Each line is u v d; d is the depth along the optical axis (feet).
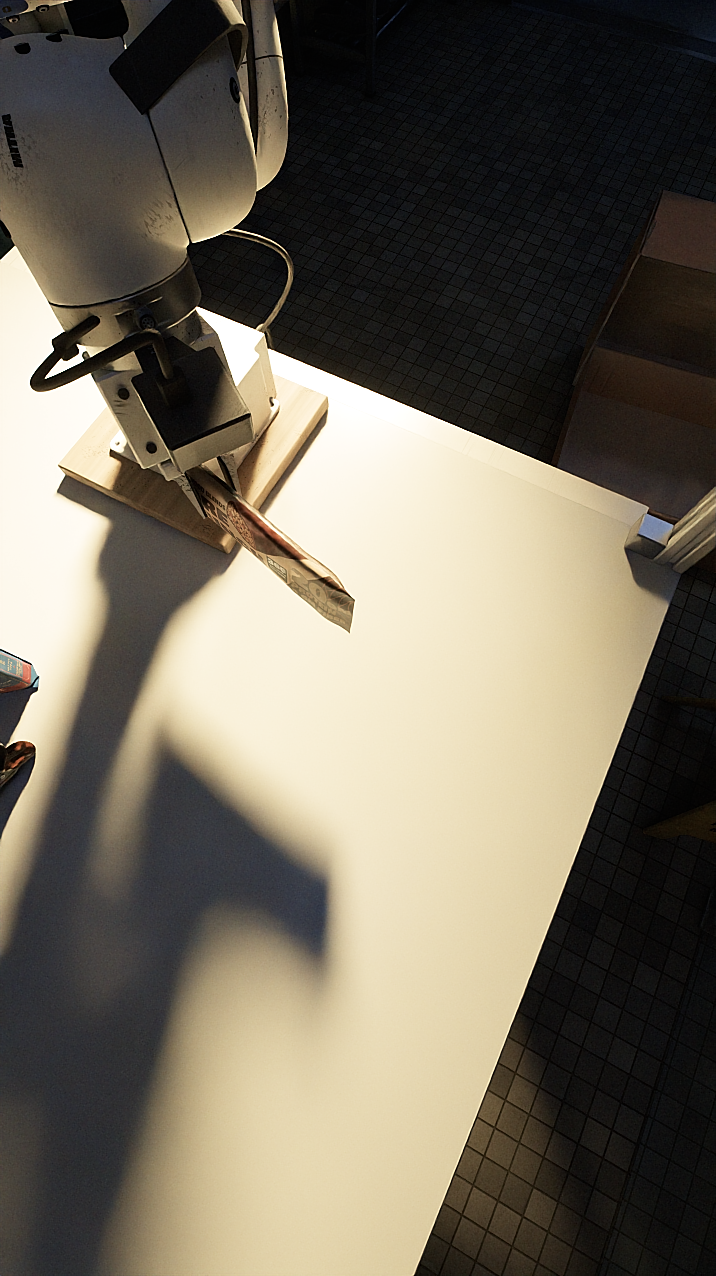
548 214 6.235
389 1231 1.174
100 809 1.470
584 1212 3.310
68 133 0.696
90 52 0.692
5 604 1.670
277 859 1.427
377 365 5.508
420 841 1.439
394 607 1.657
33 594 1.680
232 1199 1.194
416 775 1.494
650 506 4.933
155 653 1.615
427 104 6.938
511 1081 3.538
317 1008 1.315
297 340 5.625
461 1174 3.377
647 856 3.986
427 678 1.584
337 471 1.819
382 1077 1.268
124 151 0.724
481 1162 3.400
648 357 5.358
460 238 6.114
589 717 1.543
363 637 1.627
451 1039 1.292
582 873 3.948
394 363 5.515
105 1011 1.315
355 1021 1.306
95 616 1.655
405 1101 1.252
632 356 4.853
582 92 7.013
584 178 6.443
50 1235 1.173
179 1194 1.197
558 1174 3.372
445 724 1.540
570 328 5.658
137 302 0.861
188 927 1.375
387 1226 1.177
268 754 1.516
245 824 1.456
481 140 6.688
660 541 1.626
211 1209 1.188
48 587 1.687
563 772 1.494
